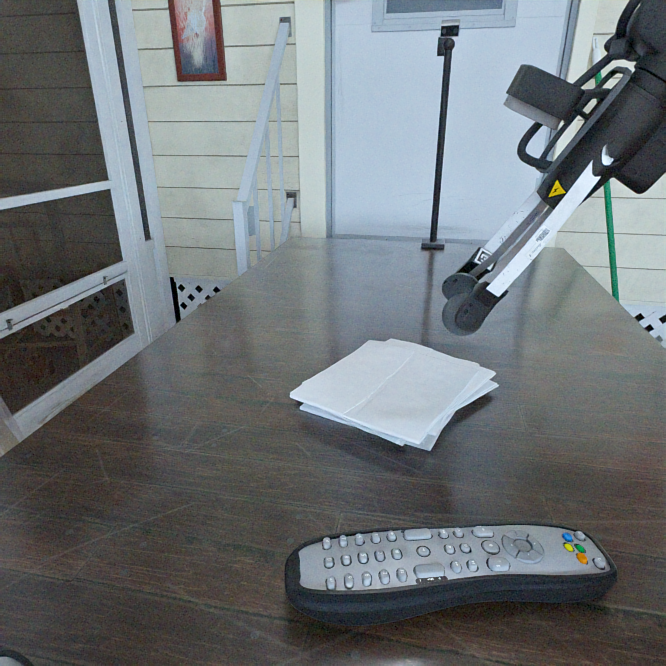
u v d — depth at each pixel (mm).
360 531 338
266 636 304
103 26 1717
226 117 1957
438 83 1783
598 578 313
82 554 362
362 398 521
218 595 330
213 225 2156
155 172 2110
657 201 1779
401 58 1775
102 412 541
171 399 566
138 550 365
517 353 678
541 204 430
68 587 336
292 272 1053
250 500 414
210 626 310
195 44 1839
